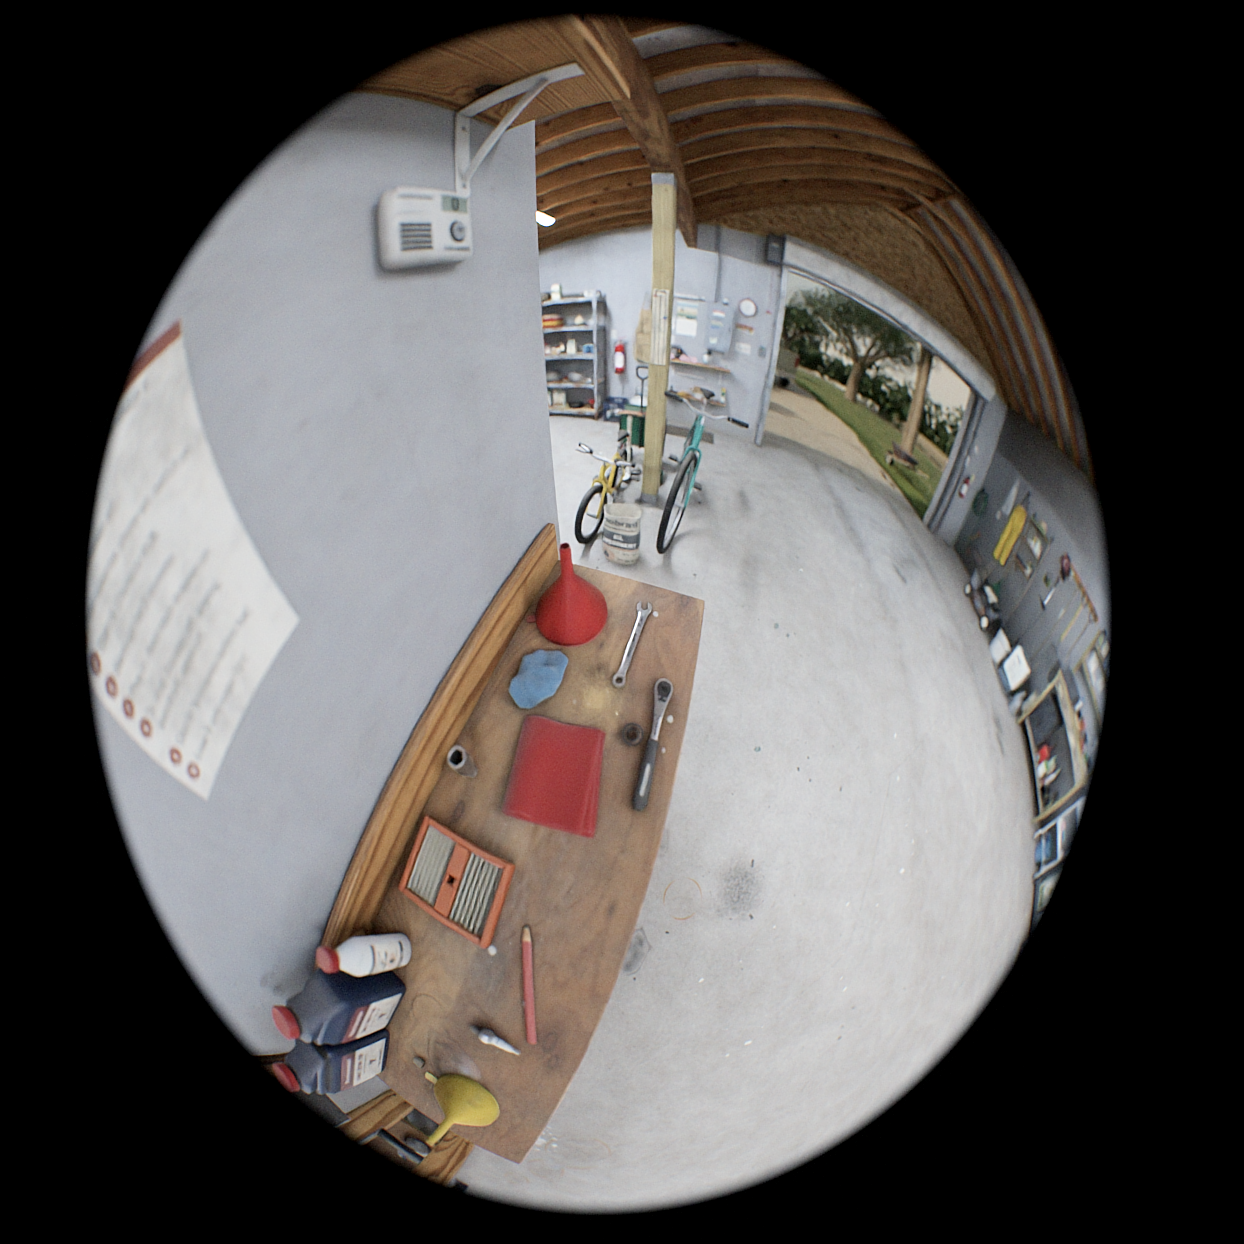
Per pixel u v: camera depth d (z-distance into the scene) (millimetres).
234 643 114
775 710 1389
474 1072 116
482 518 446
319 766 213
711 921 831
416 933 251
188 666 64
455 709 432
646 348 3397
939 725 1108
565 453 3280
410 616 342
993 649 1274
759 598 1872
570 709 488
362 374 181
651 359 1737
